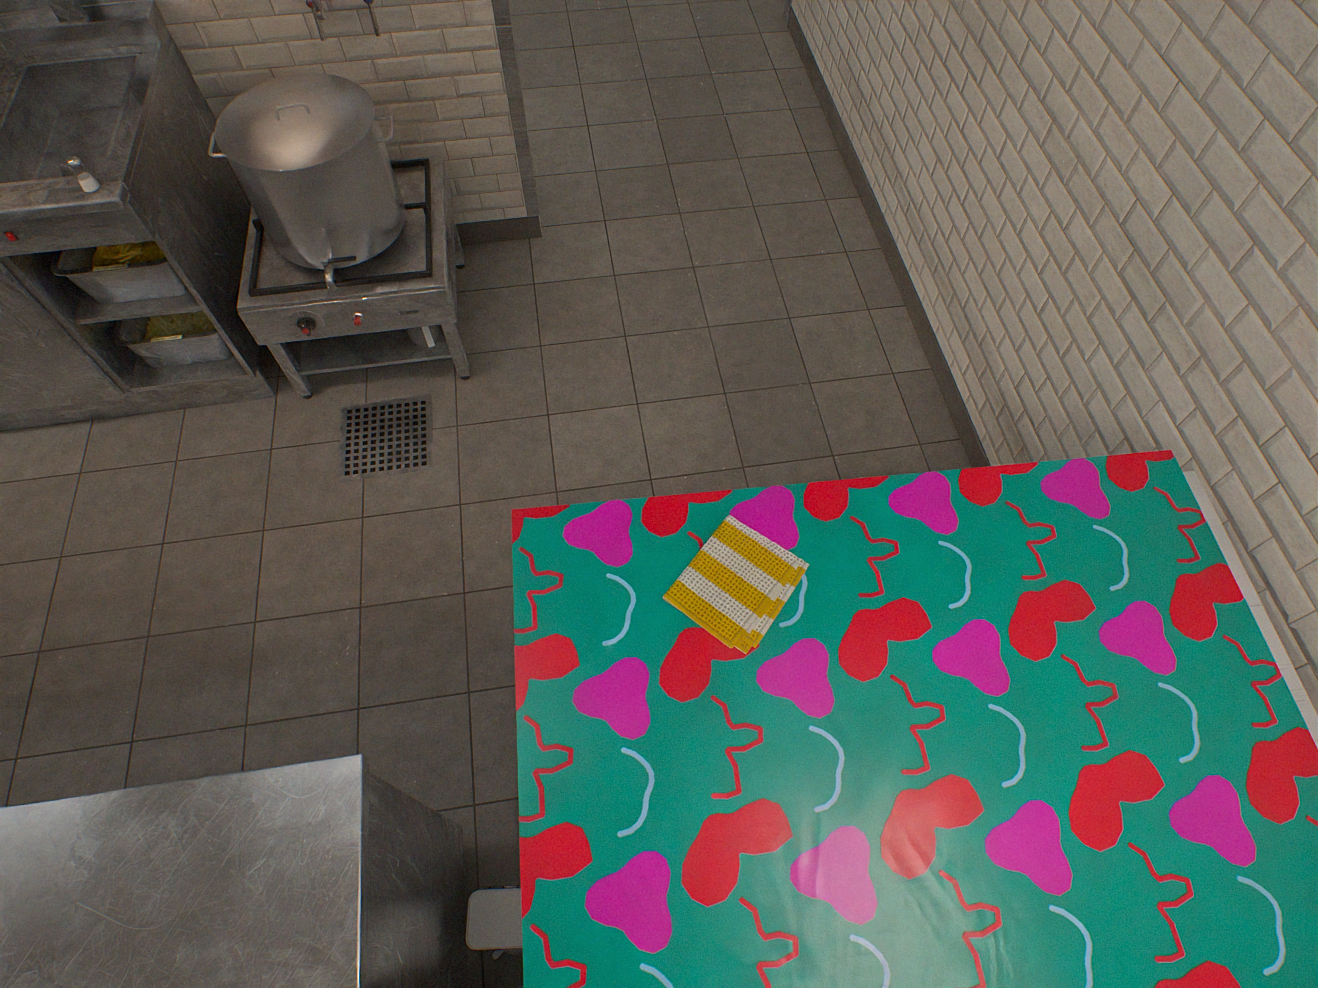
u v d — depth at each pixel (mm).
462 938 1704
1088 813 1215
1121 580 1413
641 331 2825
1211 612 1386
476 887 1935
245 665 2194
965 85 2300
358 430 2588
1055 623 1370
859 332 2848
